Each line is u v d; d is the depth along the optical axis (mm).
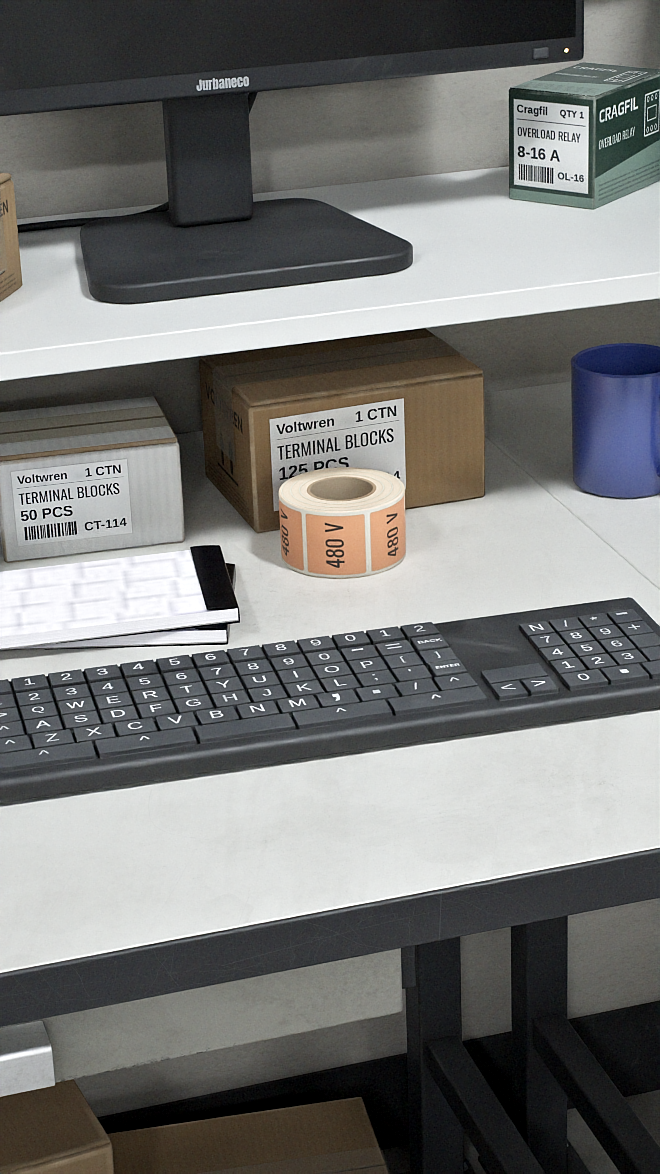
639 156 1818
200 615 1530
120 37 1608
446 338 1966
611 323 2006
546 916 1265
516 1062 2152
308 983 1278
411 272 1638
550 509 1737
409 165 1901
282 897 1239
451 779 1354
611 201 1797
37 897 1249
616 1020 2276
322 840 1294
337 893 1241
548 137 1779
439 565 1646
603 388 1718
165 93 1632
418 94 1882
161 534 1695
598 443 1738
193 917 1224
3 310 1587
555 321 1990
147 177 1841
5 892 1255
